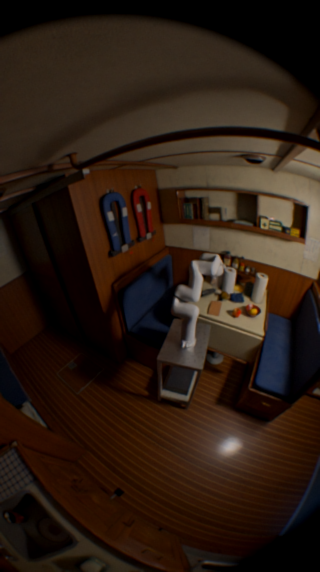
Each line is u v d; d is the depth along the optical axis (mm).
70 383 1895
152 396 1590
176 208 1669
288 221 910
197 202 1330
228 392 1379
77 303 1857
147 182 1506
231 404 1267
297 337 1055
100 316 1654
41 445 795
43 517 341
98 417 1503
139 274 1736
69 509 333
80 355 2234
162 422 1340
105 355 2162
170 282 2212
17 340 2503
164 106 220
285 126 119
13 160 390
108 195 1166
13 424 629
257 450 792
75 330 2340
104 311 1571
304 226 749
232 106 149
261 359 1099
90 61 62
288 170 599
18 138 257
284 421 860
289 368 911
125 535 287
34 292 2541
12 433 629
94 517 378
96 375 1936
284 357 1011
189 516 524
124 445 1226
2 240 1955
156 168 1458
